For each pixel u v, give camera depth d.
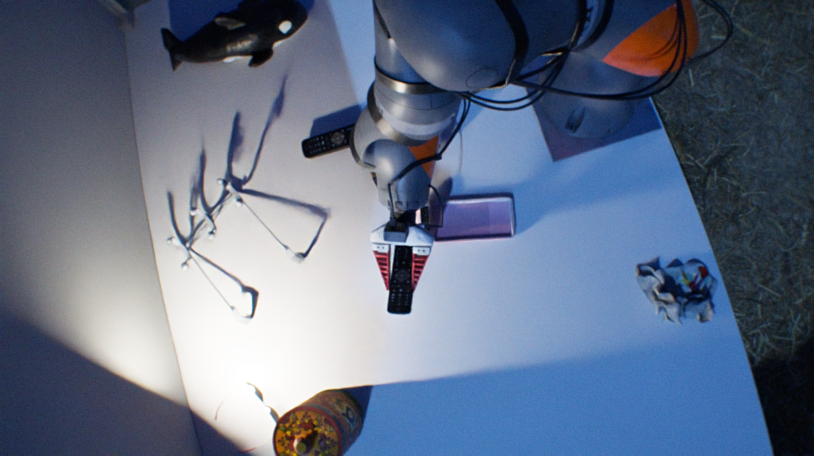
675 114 1.908
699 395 0.995
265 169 1.165
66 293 0.813
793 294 1.750
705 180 1.855
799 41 1.908
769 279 1.770
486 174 1.115
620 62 0.711
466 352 1.058
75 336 0.802
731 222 1.820
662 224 1.062
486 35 0.487
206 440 1.075
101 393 0.819
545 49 0.588
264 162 1.169
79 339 0.810
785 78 1.888
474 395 1.042
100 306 0.900
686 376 1.005
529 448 1.013
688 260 1.044
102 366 0.848
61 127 0.917
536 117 1.114
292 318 1.103
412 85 0.646
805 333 1.720
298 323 1.100
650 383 1.010
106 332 0.893
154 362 1.019
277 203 1.149
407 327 1.077
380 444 1.042
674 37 0.673
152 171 1.195
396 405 1.053
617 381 1.018
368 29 1.200
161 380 1.022
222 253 1.142
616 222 1.072
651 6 0.645
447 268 1.090
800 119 1.854
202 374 1.101
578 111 1.033
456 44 0.486
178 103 1.219
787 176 1.824
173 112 1.216
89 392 0.789
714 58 1.931
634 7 0.633
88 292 0.876
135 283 1.044
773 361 1.718
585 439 1.005
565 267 1.067
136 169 1.183
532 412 1.025
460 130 1.137
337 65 1.192
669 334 1.023
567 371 1.032
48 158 0.855
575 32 0.604
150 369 0.996
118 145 1.126
